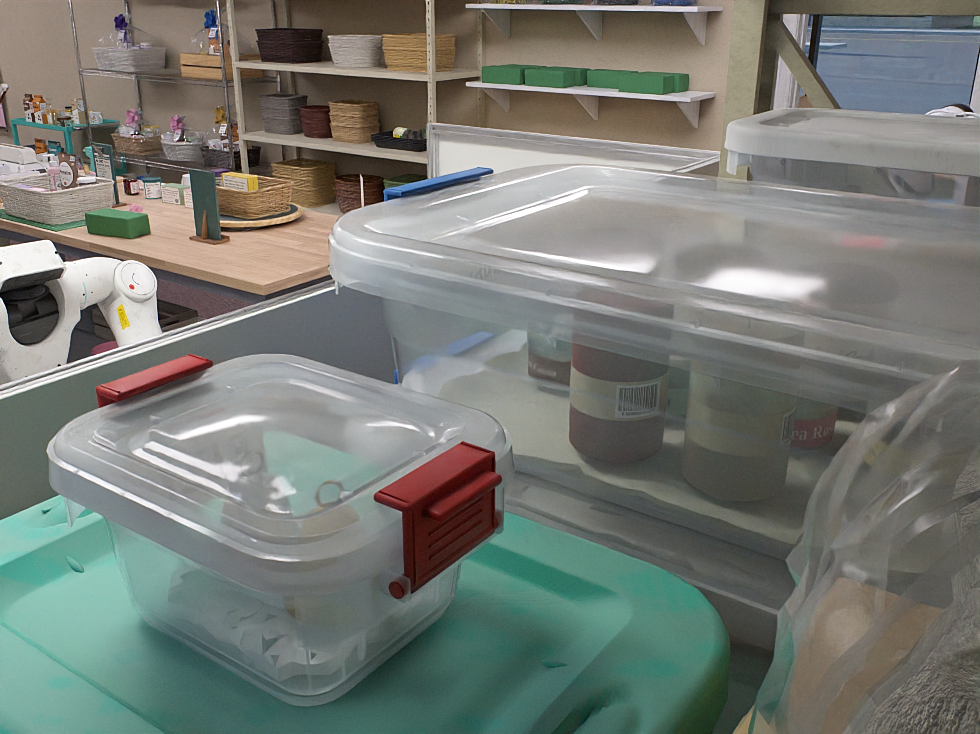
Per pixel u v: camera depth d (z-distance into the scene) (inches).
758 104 57.51
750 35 53.61
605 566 21.92
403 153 205.75
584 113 196.17
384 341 42.87
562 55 195.25
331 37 211.32
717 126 180.70
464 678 18.84
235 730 17.65
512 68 191.24
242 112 229.84
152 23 265.82
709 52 177.50
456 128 85.19
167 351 33.44
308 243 146.12
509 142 83.28
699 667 18.68
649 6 170.12
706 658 18.93
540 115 202.34
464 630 20.24
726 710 27.10
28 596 21.59
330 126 224.69
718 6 171.85
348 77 230.20
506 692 18.66
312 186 229.86
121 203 170.50
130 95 280.82
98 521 23.77
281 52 221.51
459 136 86.23
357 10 222.66
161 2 261.14
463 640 19.93
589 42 190.94
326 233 152.08
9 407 29.18
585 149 78.21
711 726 18.74
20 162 191.13
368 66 211.72
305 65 216.55
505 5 186.89
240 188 153.93
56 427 30.60
